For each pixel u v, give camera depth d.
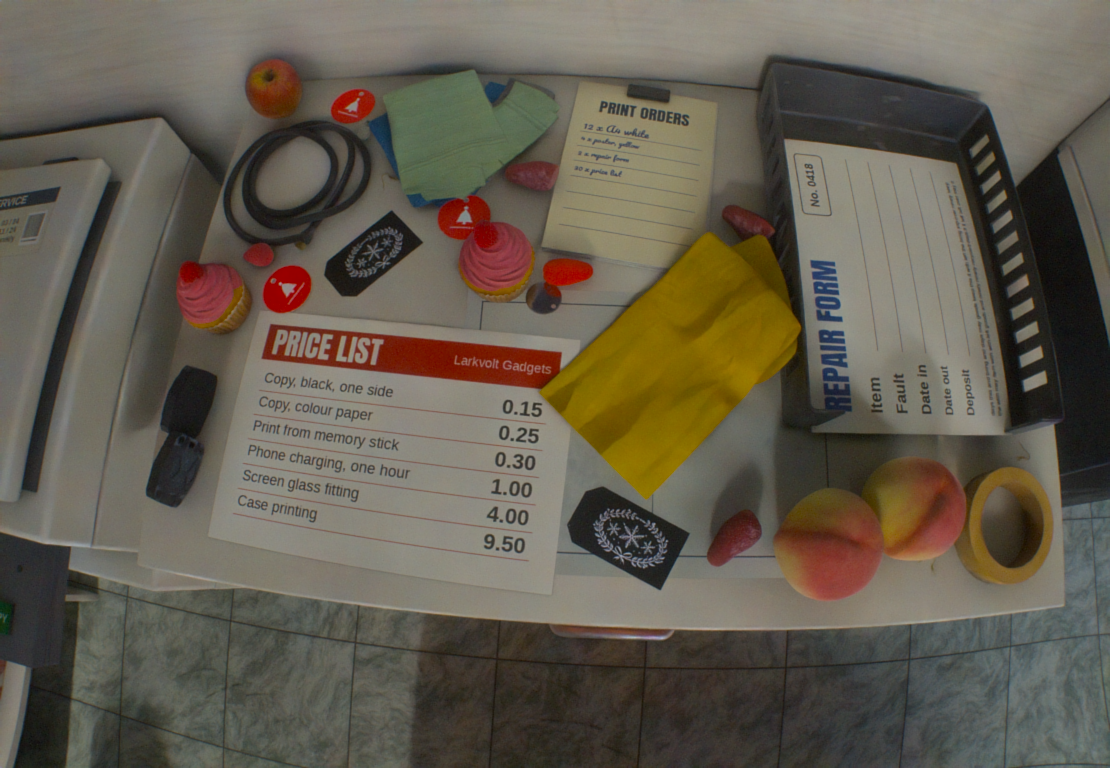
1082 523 1.261
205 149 0.708
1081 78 0.454
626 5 0.486
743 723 1.181
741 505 0.448
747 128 0.552
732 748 1.165
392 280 0.512
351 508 0.455
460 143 0.523
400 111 0.526
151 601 1.283
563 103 0.565
